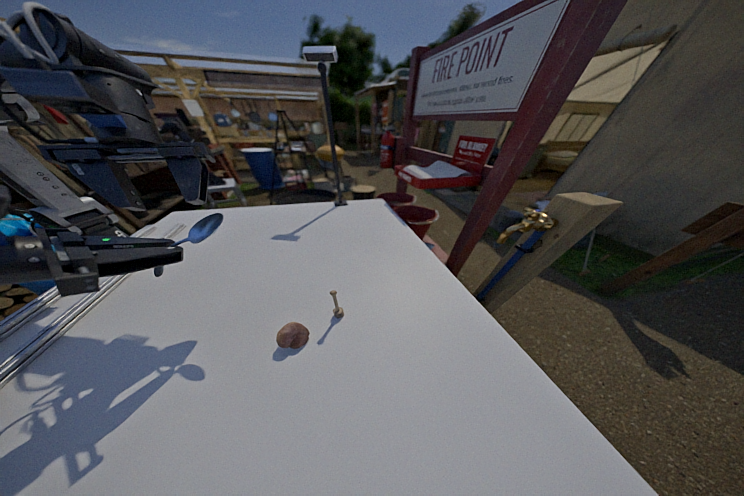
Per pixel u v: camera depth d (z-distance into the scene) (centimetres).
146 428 25.0
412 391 28.8
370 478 21.8
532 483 21.7
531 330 119.7
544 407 27.5
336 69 2127.1
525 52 54.0
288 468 22.3
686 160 144.3
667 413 86.2
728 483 69.5
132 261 23.4
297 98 571.6
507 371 31.4
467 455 23.4
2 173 34.2
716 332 120.5
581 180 204.0
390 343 35.0
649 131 157.3
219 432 24.8
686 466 72.9
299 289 45.7
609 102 394.2
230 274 49.7
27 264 17.0
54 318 38.2
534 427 25.6
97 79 21.1
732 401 90.4
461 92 78.0
